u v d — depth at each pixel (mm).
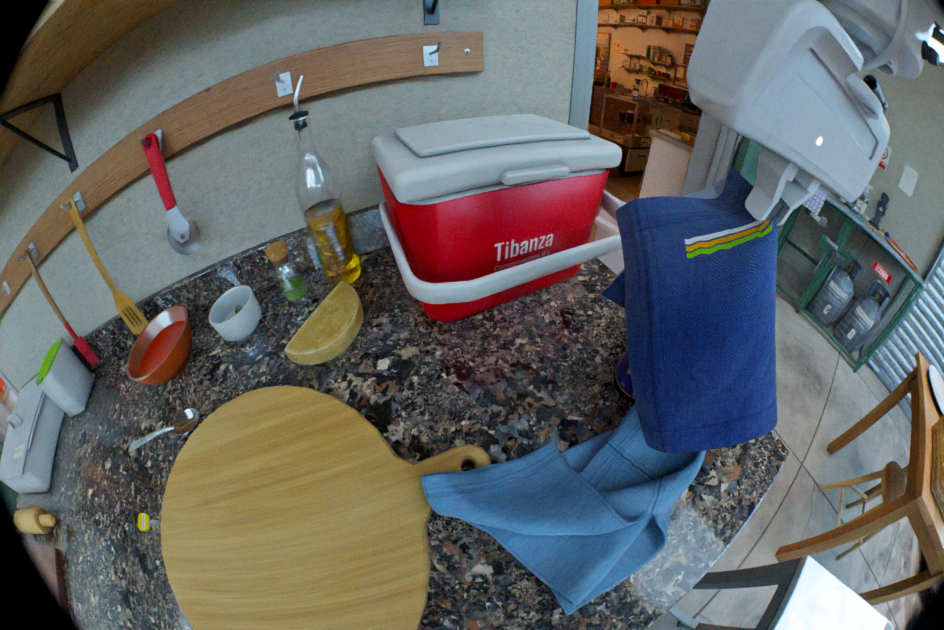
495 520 195
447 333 382
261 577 135
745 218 154
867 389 966
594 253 329
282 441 244
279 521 182
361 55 310
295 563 156
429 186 251
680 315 180
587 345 367
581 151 304
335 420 270
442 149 266
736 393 164
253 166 339
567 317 402
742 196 157
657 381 195
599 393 316
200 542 135
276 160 356
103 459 139
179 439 223
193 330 364
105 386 230
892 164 642
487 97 457
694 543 180
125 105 140
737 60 64
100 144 134
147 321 299
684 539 186
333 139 386
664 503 196
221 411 254
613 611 147
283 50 260
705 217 176
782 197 131
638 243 204
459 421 294
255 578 132
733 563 604
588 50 462
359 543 183
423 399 312
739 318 154
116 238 227
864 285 1144
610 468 244
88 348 208
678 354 183
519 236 345
